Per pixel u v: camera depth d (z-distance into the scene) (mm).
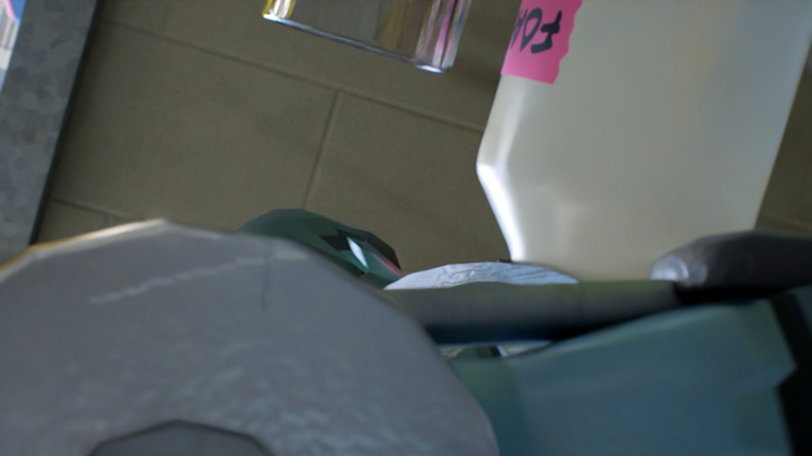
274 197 1708
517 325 52
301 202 1712
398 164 1718
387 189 1719
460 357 94
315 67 1700
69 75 1608
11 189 1613
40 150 1612
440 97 1715
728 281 51
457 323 51
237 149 1700
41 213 1656
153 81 1686
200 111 1693
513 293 52
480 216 1731
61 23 1602
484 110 1721
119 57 1680
